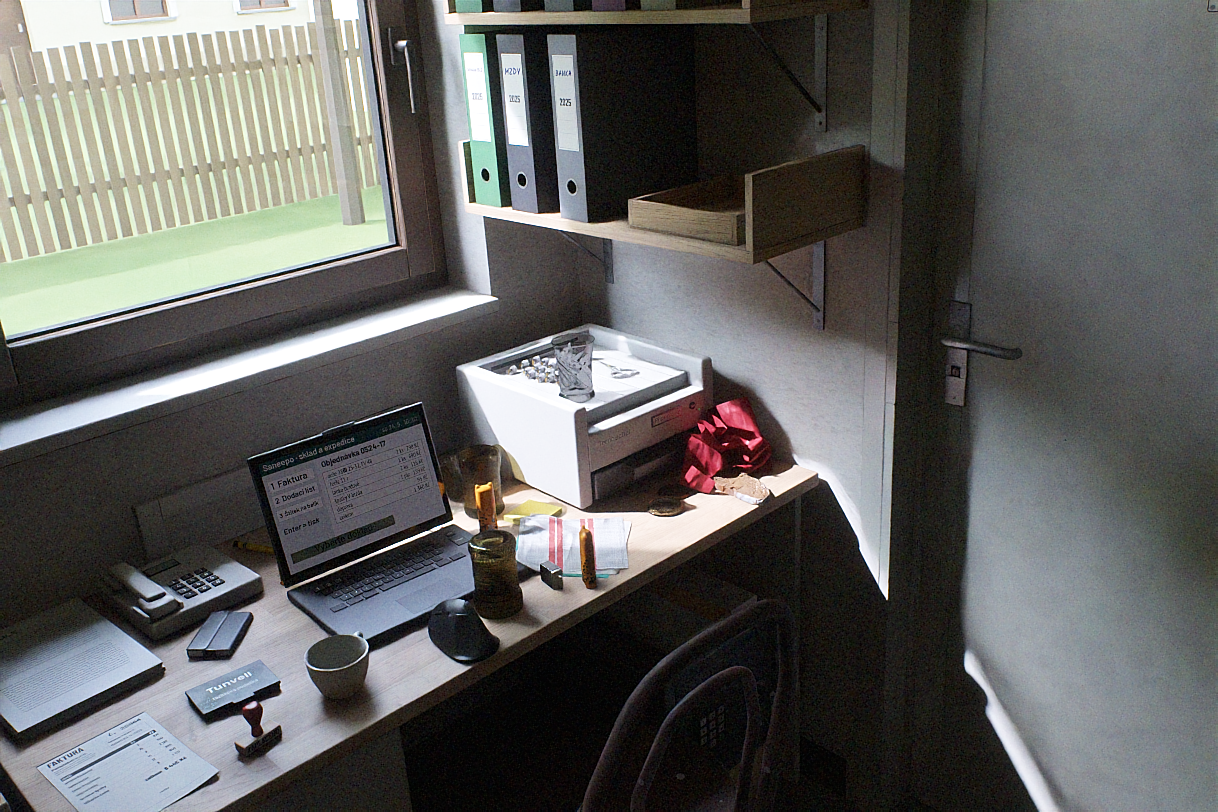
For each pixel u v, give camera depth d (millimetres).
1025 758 2126
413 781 2499
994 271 1870
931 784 2318
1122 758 1974
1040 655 2032
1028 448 1924
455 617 1650
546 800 1773
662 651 2168
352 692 1563
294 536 1826
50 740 1521
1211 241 1612
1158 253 1671
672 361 2237
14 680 1623
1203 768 1869
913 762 2336
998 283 1871
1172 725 1886
